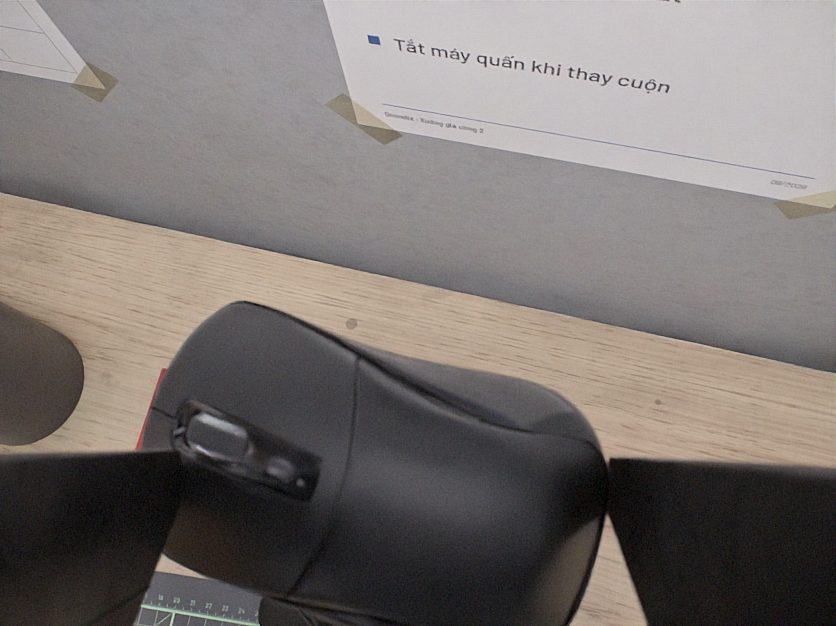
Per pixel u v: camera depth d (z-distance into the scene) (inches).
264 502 5.13
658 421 16.54
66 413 17.70
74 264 19.39
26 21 12.68
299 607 5.25
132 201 20.00
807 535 2.94
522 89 10.80
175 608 16.10
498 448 4.87
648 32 9.06
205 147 15.57
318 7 10.31
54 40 13.03
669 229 13.59
